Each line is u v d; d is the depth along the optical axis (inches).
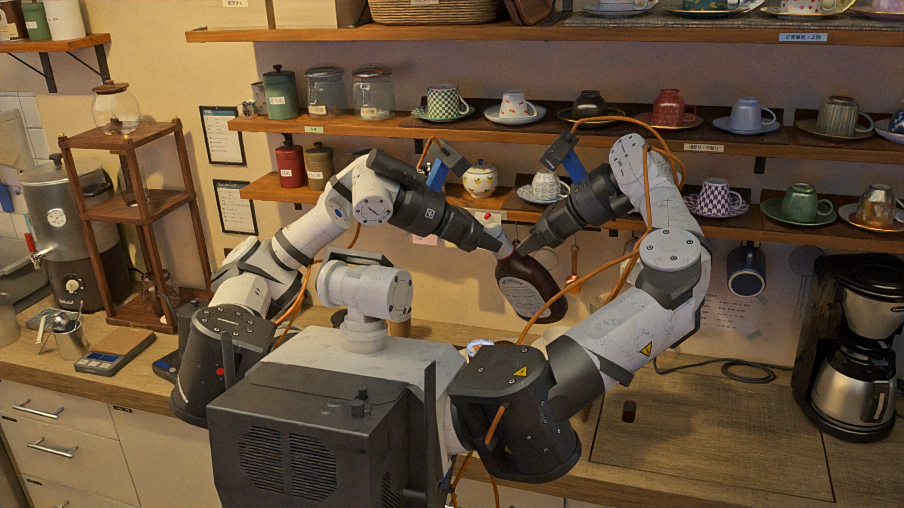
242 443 33.24
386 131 61.87
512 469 34.30
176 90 74.67
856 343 54.76
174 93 74.92
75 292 79.45
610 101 60.53
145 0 71.27
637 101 59.79
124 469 74.52
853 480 51.35
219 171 77.30
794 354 64.59
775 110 56.16
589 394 33.08
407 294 35.51
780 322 63.77
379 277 34.25
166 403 66.12
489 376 32.74
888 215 52.40
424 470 32.99
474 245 47.74
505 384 31.65
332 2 54.63
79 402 72.13
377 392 31.52
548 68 61.08
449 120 61.11
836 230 53.57
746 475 52.65
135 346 71.96
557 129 57.34
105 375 68.83
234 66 71.13
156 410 67.08
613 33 48.83
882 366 52.95
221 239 81.30
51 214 75.20
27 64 76.34
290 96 65.65
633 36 48.48
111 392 68.27
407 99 66.56
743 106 53.08
